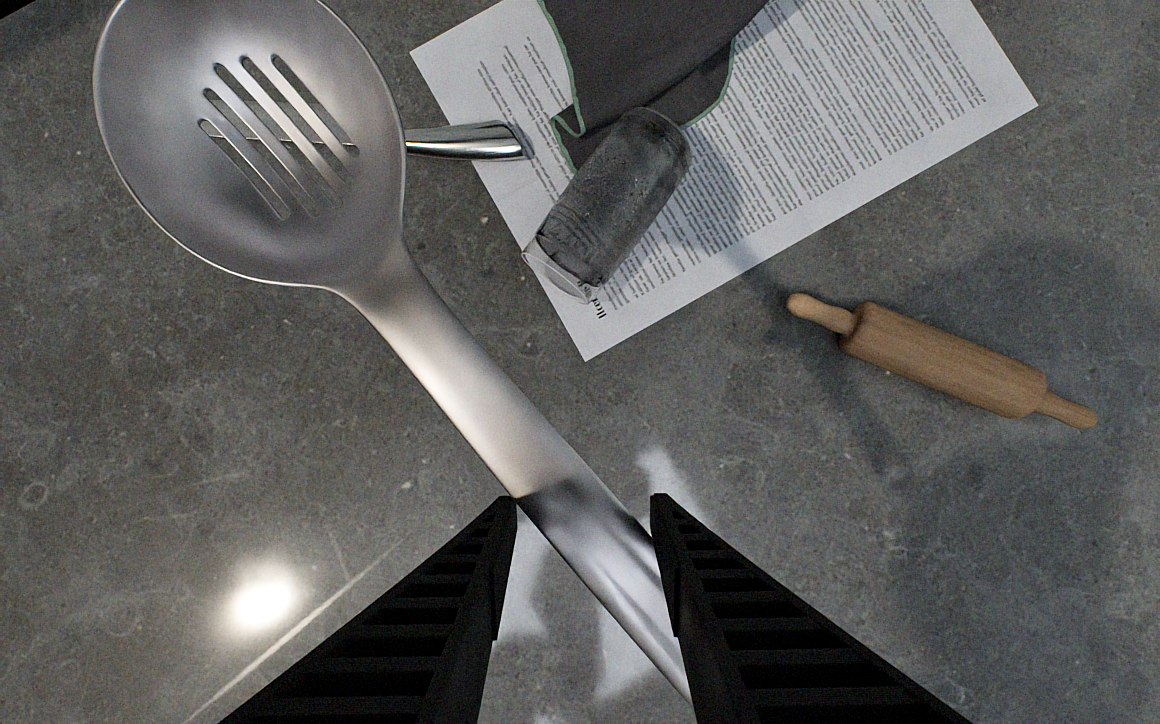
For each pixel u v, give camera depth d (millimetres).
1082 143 449
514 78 462
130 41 160
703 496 437
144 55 164
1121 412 435
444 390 155
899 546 432
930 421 437
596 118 440
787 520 435
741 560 123
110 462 448
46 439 451
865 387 440
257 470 446
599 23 459
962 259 445
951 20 457
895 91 455
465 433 156
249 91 180
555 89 461
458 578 118
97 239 461
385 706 81
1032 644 425
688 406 442
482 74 463
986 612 427
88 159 465
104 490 447
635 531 158
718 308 446
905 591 429
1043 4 457
